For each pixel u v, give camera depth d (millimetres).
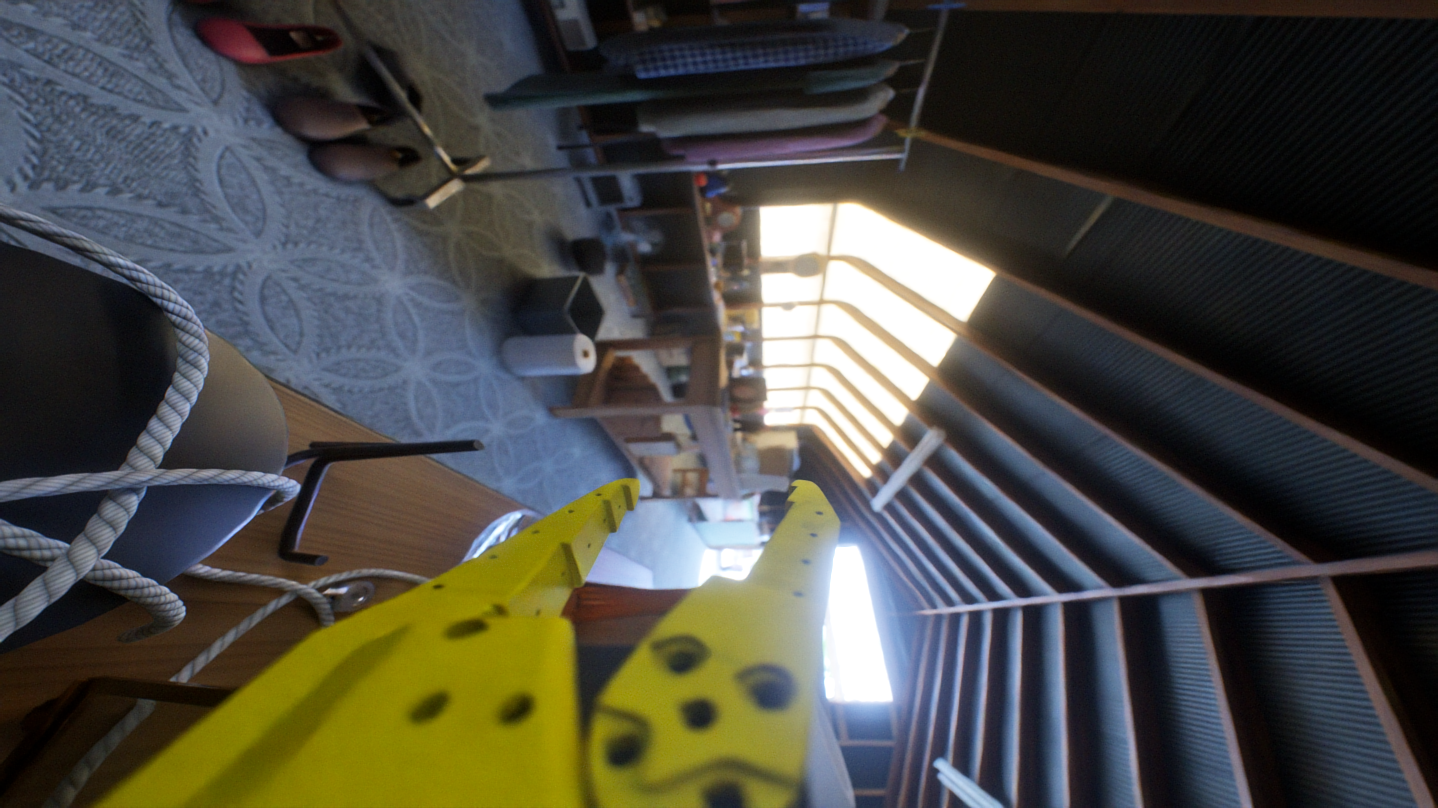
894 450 4765
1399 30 1098
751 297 4196
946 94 2288
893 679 5626
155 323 138
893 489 4533
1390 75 1135
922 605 6218
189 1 773
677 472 5054
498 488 1610
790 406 6220
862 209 3283
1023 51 1877
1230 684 1854
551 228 2167
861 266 3530
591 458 2511
